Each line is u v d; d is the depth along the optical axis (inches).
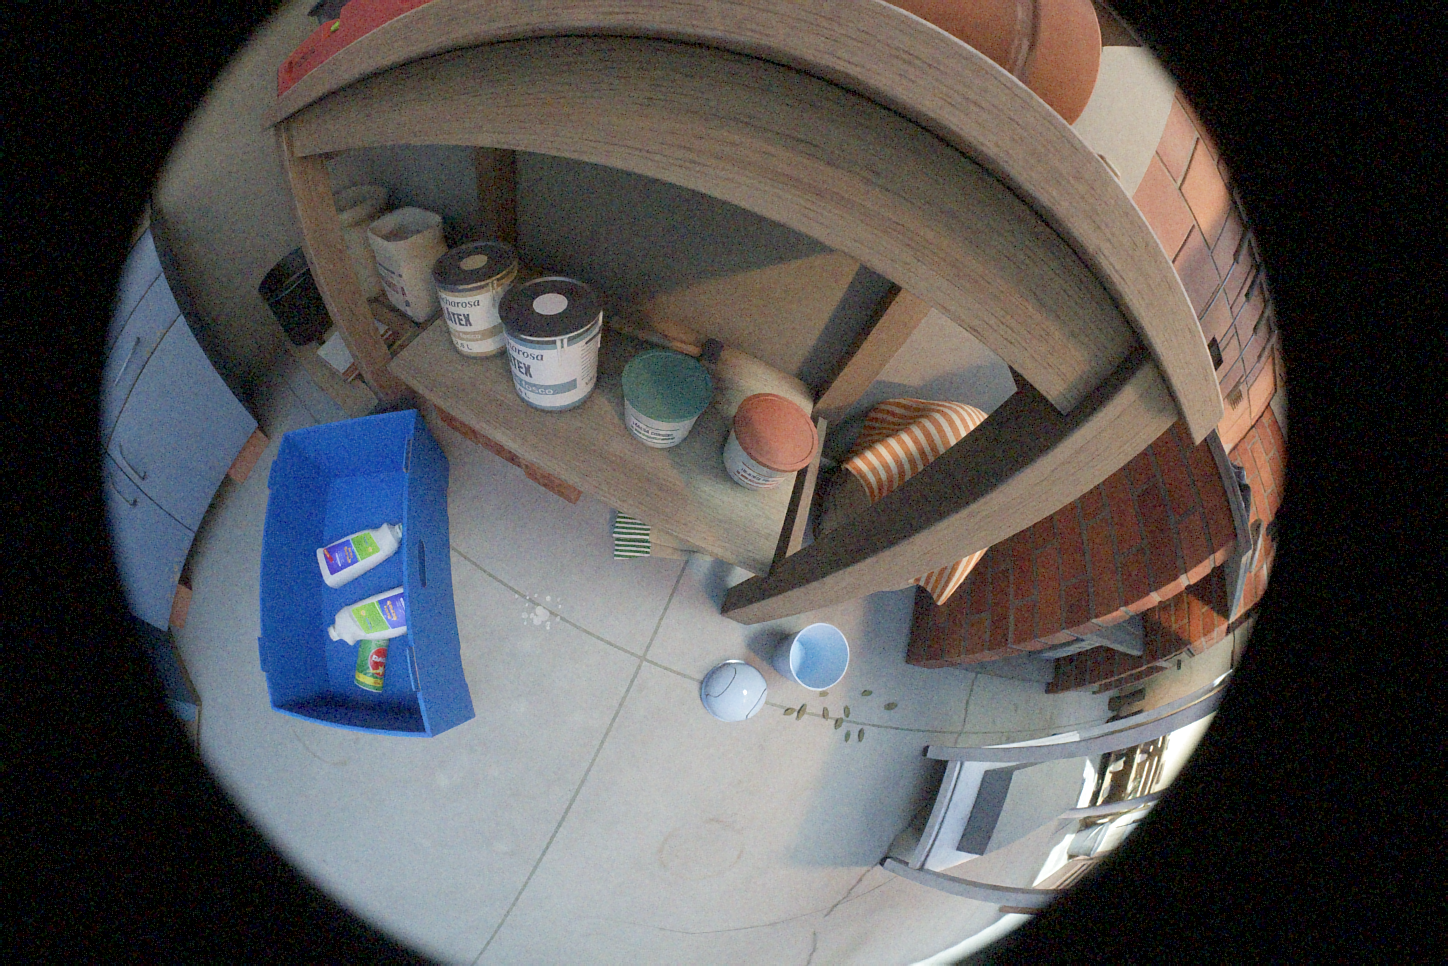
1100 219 2.08
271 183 15.00
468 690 19.79
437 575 21.45
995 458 7.96
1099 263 2.50
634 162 5.93
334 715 10.74
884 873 12.73
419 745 15.48
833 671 23.85
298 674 11.32
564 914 8.14
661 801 18.25
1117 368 4.08
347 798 8.12
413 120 5.76
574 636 25.10
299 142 6.26
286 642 11.65
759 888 12.82
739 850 15.79
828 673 24.10
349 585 20.55
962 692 26.85
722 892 12.43
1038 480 6.61
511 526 28.78
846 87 3.69
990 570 24.37
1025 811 9.38
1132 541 10.44
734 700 22.64
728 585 30.49
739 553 22.69
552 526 29.80
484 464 31.18
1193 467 6.16
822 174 4.98
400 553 24.05
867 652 28.87
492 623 23.78
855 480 28.00
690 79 4.33
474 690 20.14
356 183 29.52
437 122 5.80
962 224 4.46
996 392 25.45
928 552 10.77
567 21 2.79
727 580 30.74
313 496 21.25
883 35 2.05
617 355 29.83
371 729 10.31
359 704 15.06
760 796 19.48
